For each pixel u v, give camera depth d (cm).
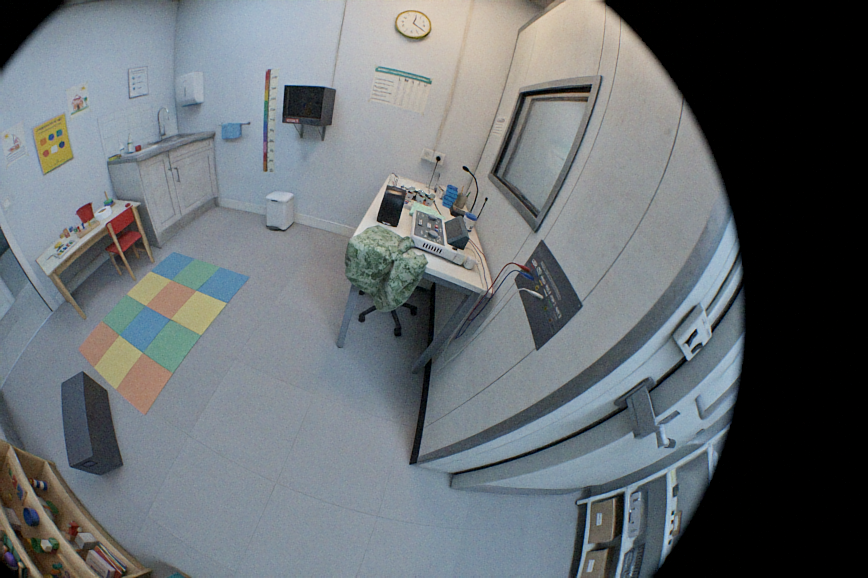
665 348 14.2
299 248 204.6
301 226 230.4
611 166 22.9
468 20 58.2
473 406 71.6
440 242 87.1
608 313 26.7
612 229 26.0
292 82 133.1
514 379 54.8
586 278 34.8
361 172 178.2
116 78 79.1
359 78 120.7
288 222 219.2
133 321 131.4
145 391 104.4
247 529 73.5
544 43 29.8
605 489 63.8
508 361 60.8
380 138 152.4
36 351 92.4
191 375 117.3
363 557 70.4
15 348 83.5
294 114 135.2
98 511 53.8
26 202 62.8
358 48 102.0
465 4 48.2
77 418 63.4
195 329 136.4
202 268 173.2
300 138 169.8
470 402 74.7
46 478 43.6
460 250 86.0
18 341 88.5
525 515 77.9
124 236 146.6
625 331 21.4
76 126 75.1
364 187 187.2
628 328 20.8
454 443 72.7
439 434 87.7
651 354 17.0
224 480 86.4
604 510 47.2
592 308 31.7
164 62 109.2
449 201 128.9
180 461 87.0
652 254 15.1
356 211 206.3
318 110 129.4
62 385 69.4
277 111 155.0
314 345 142.3
